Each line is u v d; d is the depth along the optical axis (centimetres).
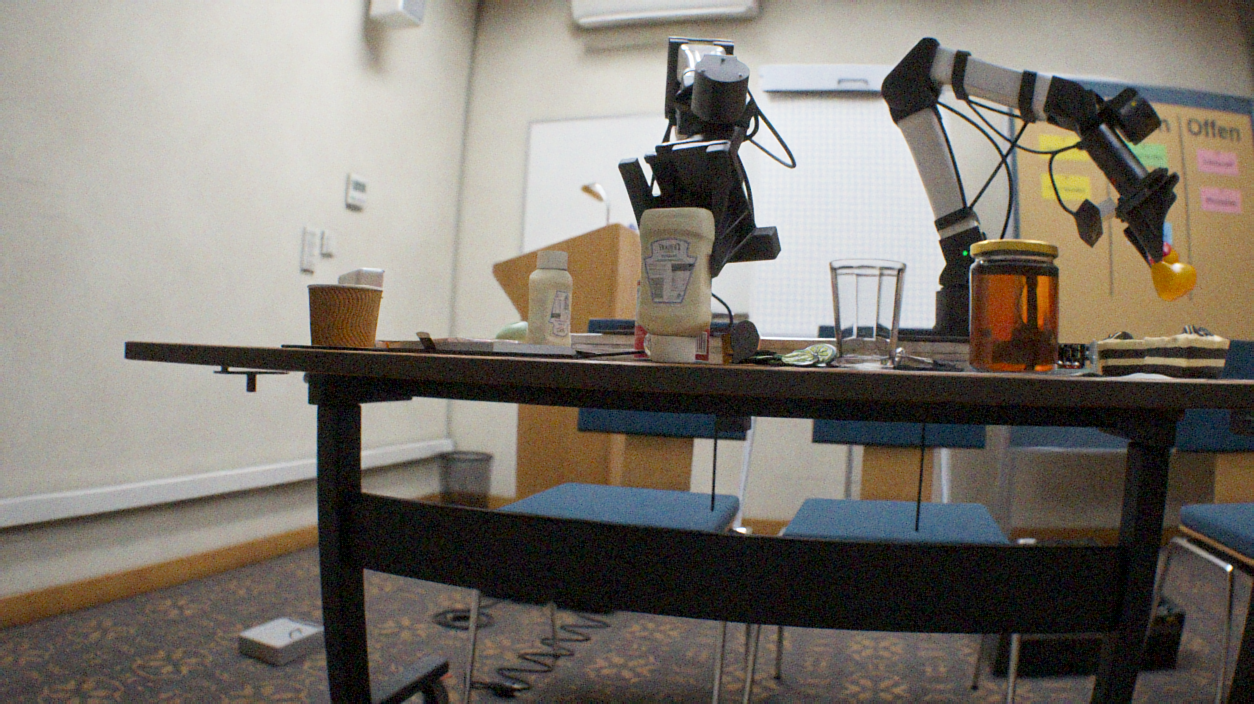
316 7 260.0
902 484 171.3
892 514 150.5
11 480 147.7
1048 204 281.9
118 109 178.2
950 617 95.2
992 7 320.2
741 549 102.4
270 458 254.2
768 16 346.2
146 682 135.0
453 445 378.8
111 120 176.3
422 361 76.6
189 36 200.8
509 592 110.3
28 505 149.5
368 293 85.3
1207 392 58.3
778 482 340.4
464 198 381.0
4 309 146.3
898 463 172.7
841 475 333.8
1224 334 261.2
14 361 150.0
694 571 103.8
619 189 359.9
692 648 199.6
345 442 117.6
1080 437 276.8
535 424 234.4
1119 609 88.5
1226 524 124.0
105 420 181.8
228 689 142.2
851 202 273.5
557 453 232.5
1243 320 258.8
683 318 75.3
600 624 216.8
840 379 66.8
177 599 191.9
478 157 379.8
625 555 106.2
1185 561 262.9
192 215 213.4
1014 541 258.8
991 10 320.4
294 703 142.4
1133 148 272.4
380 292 87.8
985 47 321.2
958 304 106.7
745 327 85.6
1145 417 80.1
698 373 69.8
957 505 159.6
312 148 269.4
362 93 296.3
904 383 65.4
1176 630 159.8
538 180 369.9
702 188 80.2
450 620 209.4
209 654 158.6
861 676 178.3
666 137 113.4
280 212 255.3
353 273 114.5
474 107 381.5
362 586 121.0
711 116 82.3
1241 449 149.3
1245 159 258.5
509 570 110.4
